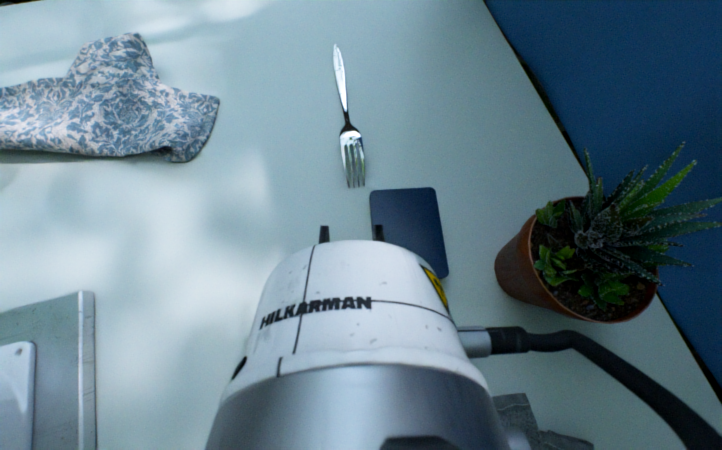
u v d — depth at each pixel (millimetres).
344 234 267
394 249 104
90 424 209
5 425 188
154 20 342
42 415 204
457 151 300
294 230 267
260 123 302
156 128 279
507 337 97
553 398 231
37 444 198
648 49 223
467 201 282
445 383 57
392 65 333
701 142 206
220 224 266
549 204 185
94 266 250
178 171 281
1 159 279
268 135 298
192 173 281
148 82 287
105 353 229
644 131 237
